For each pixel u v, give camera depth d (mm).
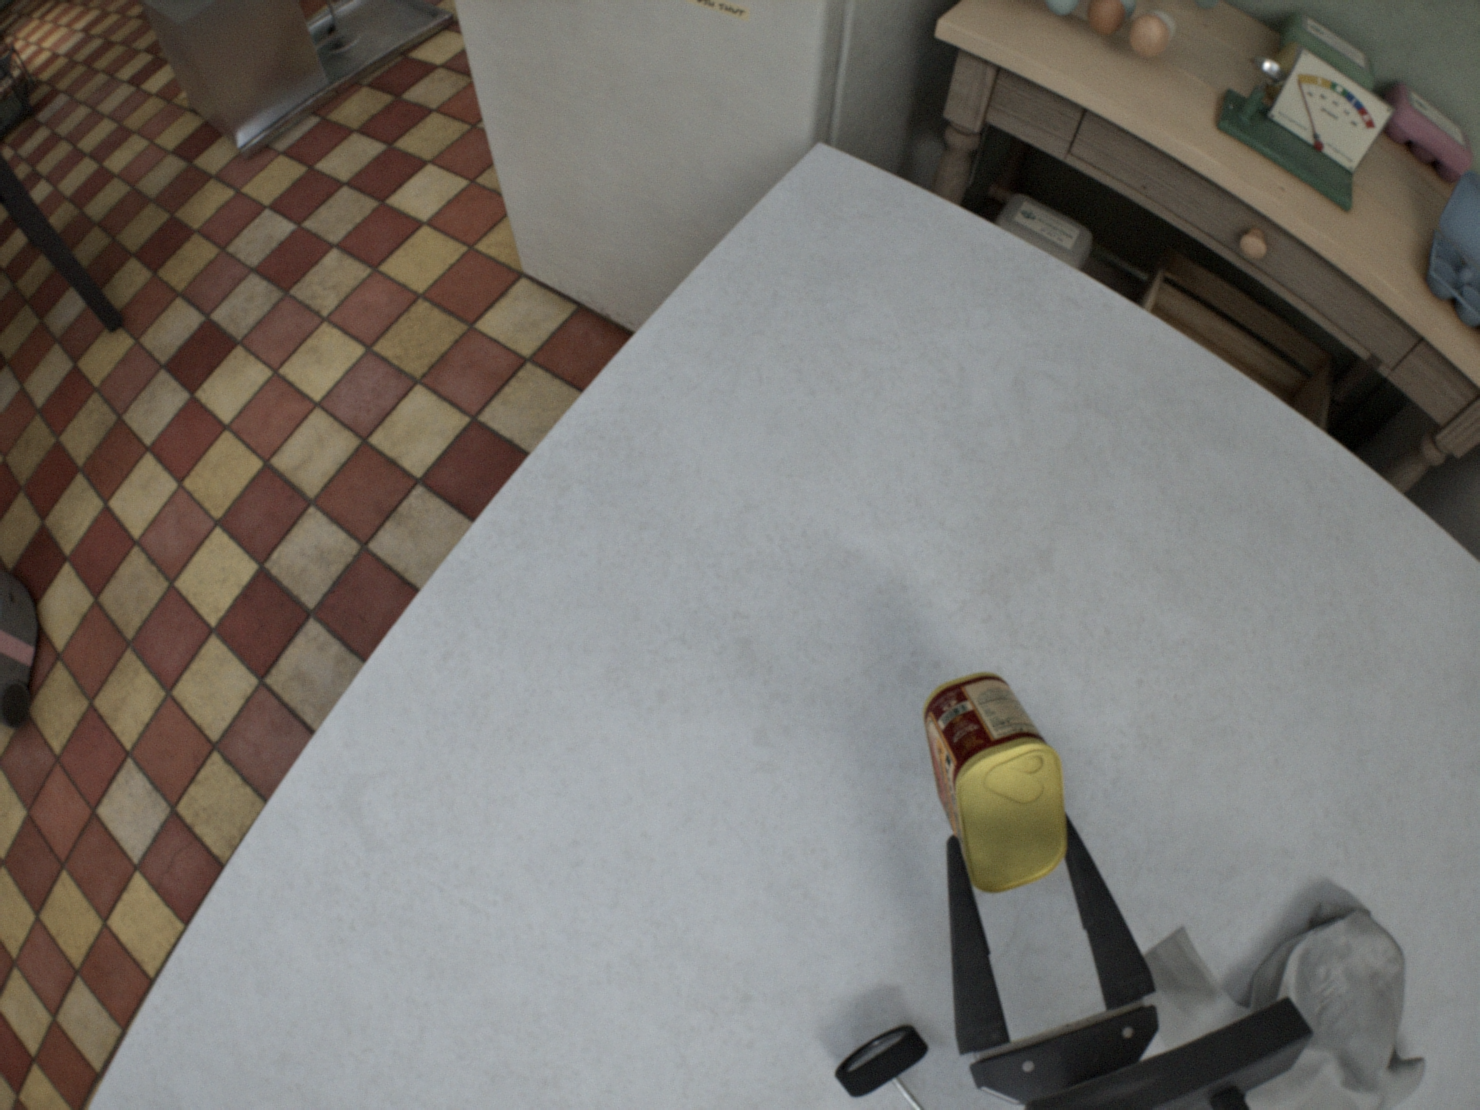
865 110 986
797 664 602
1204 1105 238
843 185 783
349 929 515
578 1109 474
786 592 622
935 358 705
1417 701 589
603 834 553
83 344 1607
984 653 607
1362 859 536
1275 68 705
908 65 1013
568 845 549
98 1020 1031
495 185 1761
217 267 1683
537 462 659
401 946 514
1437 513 935
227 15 1469
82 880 1140
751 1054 495
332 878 529
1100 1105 239
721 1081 486
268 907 516
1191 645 611
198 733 1274
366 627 1363
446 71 1950
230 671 1321
